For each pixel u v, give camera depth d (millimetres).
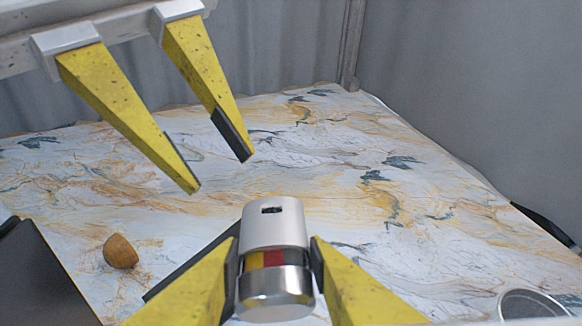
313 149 754
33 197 596
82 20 152
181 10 173
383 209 607
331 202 617
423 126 818
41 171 656
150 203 597
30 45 141
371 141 790
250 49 878
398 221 584
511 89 602
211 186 640
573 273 505
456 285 484
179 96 896
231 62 897
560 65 510
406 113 871
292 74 1007
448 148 764
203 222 566
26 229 279
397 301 93
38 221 551
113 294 452
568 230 567
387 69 909
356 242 543
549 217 597
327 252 136
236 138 170
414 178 683
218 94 171
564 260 525
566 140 530
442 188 661
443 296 469
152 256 506
